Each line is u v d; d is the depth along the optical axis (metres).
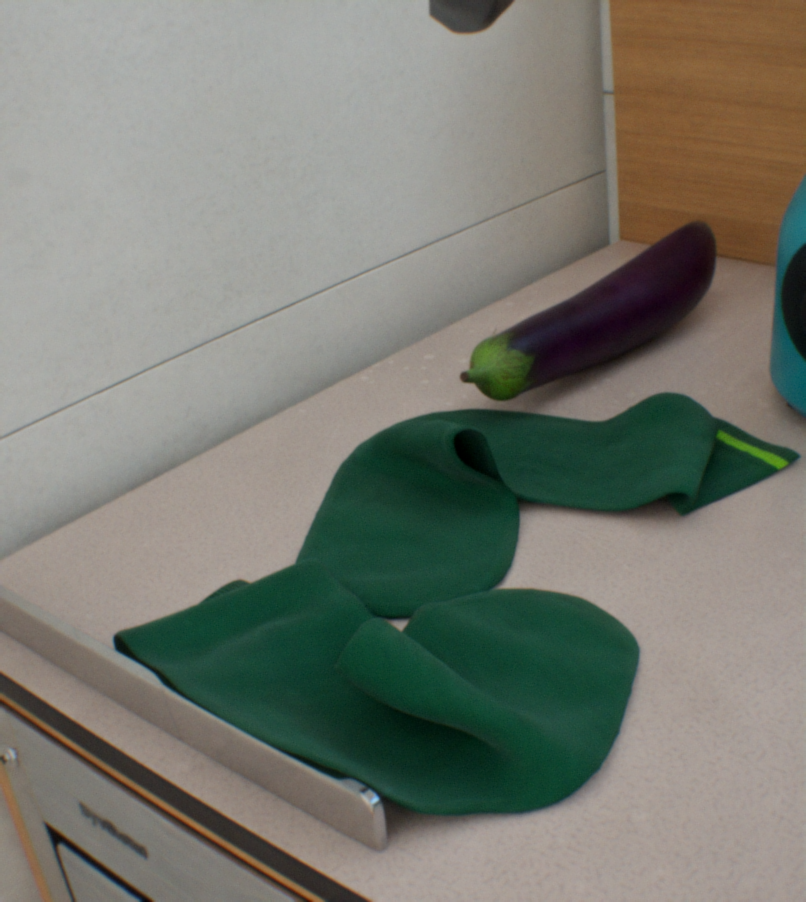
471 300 0.811
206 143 0.617
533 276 0.858
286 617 0.475
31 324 0.563
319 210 0.689
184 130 0.604
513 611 0.479
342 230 0.706
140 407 0.624
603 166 0.895
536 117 0.821
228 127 0.625
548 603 0.481
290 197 0.670
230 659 0.444
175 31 0.585
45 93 0.538
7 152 0.531
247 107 0.632
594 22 0.848
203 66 0.603
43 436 0.582
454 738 0.416
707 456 0.557
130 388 0.616
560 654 0.451
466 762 0.405
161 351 0.626
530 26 0.794
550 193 0.854
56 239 0.562
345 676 0.416
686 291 0.707
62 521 0.601
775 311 0.610
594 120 0.873
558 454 0.596
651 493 0.538
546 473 0.581
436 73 0.736
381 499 0.571
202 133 0.614
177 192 0.611
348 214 0.707
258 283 0.667
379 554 0.528
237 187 0.640
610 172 0.899
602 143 0.887
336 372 0.729
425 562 0.519
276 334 0.685
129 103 0.575
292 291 0.687
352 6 0.670
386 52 0.699
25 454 0.576
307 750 0.383
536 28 0.799
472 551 0.524
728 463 0.574
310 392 0.716
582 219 0.888
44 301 0.565
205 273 0.637
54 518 0.597
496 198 0.807
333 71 0.672
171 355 0.632
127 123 0.577
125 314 0.604
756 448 0.584
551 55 0.818
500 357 0.622
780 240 0.596
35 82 0.533
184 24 0.588
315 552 0.533
